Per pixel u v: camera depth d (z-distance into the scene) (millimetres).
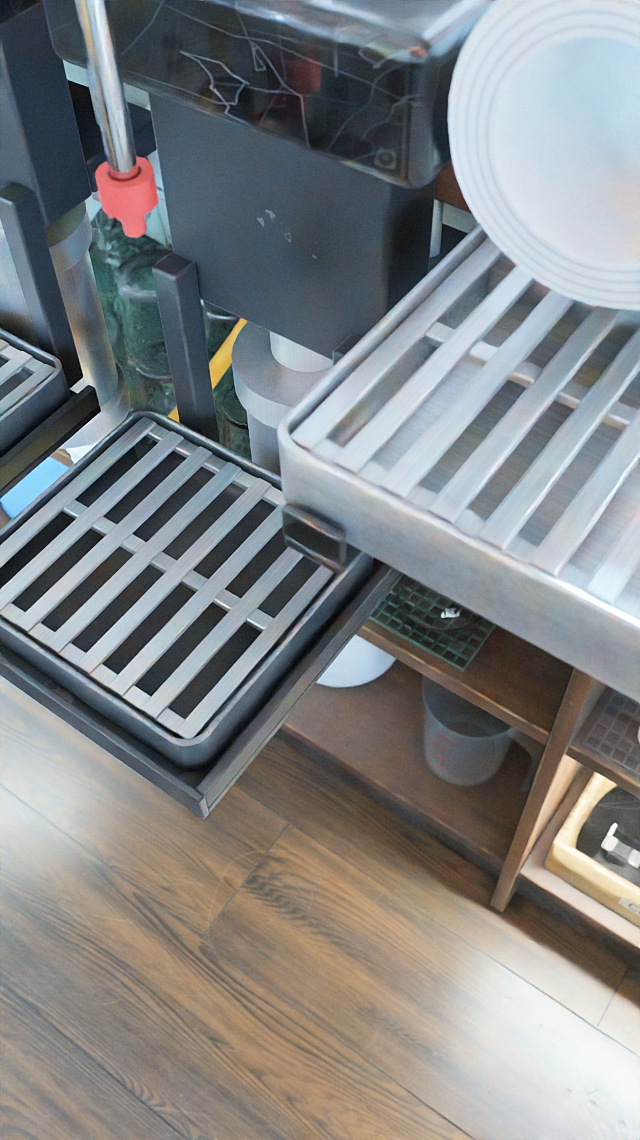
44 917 1284
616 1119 1134
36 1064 1181
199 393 545
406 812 1327
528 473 312
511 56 274
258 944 1260
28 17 472
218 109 376
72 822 1359
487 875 1306
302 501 334
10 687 1484
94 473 538
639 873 1148
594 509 303
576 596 282
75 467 539
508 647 970
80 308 637
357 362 346
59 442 596
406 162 342
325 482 318
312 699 1305
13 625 487
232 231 457
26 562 536
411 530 307
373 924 1272
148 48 375
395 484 311
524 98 295
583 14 254
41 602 490
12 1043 1195
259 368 519
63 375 590
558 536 298
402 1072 1169
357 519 321
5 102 491
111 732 465
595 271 306
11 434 573
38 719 1452
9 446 576
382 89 327
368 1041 1190
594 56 324
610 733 915
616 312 356
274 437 537
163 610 518
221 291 492
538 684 946
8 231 539
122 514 556
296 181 413
